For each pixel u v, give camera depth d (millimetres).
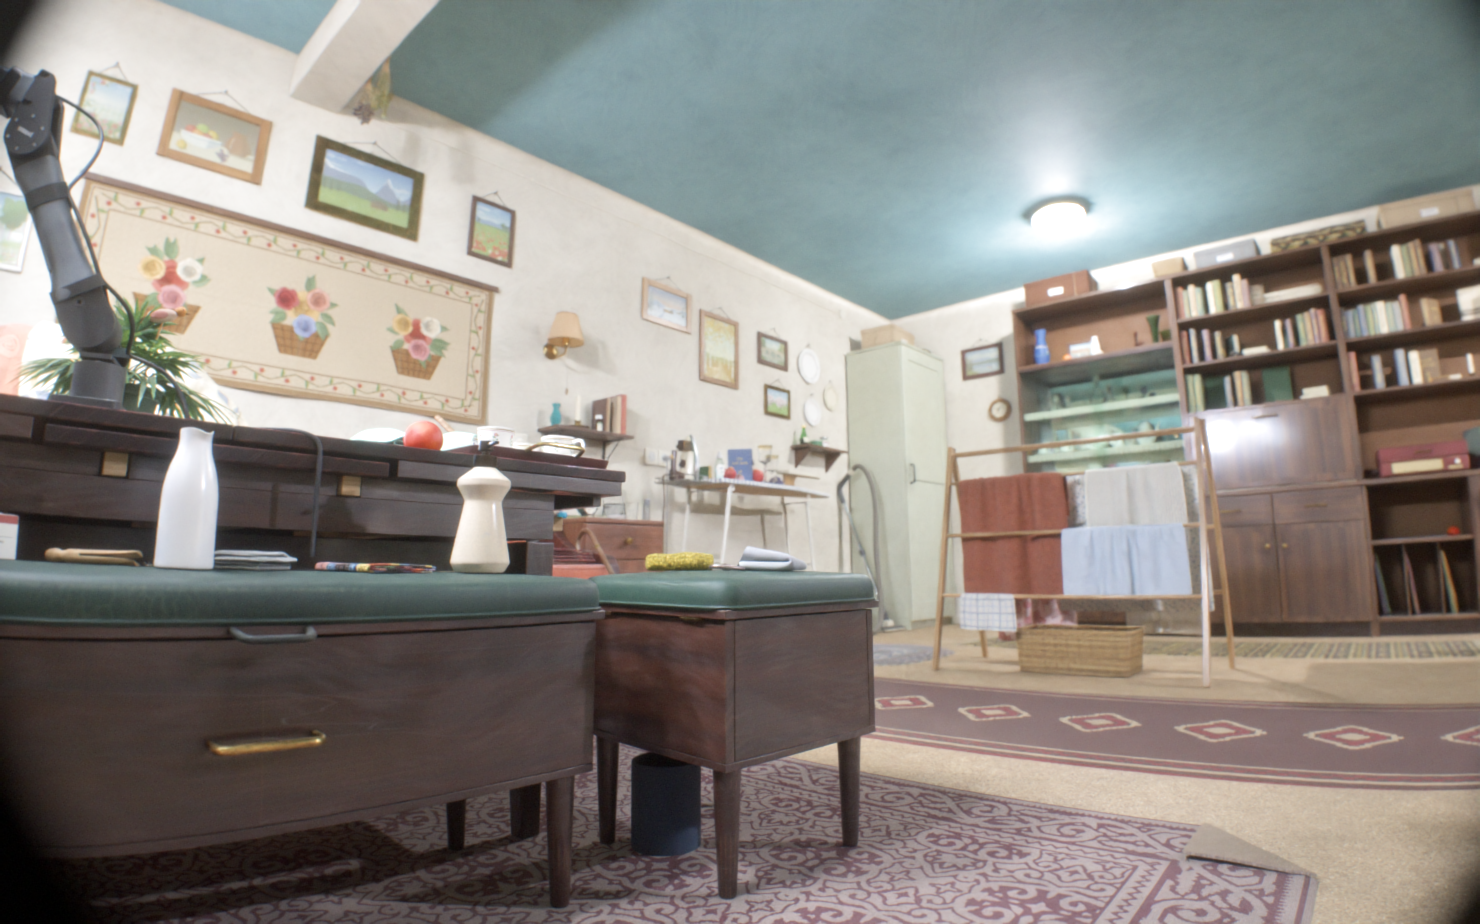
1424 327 3424
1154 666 2879
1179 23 2551
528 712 858
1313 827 1038
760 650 977
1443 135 3084
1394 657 2617
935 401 5423
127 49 2212
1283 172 3562
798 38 2709
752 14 2580
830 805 1289
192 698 600
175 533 673
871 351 5271
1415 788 1131
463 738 793
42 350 1533
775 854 1062
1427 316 3467
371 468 966
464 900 879
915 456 5090
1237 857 926
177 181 2337
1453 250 3411
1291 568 3586
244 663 639
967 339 5520
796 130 3316
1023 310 4905
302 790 659
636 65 2851
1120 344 4760
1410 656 2594
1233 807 1174
